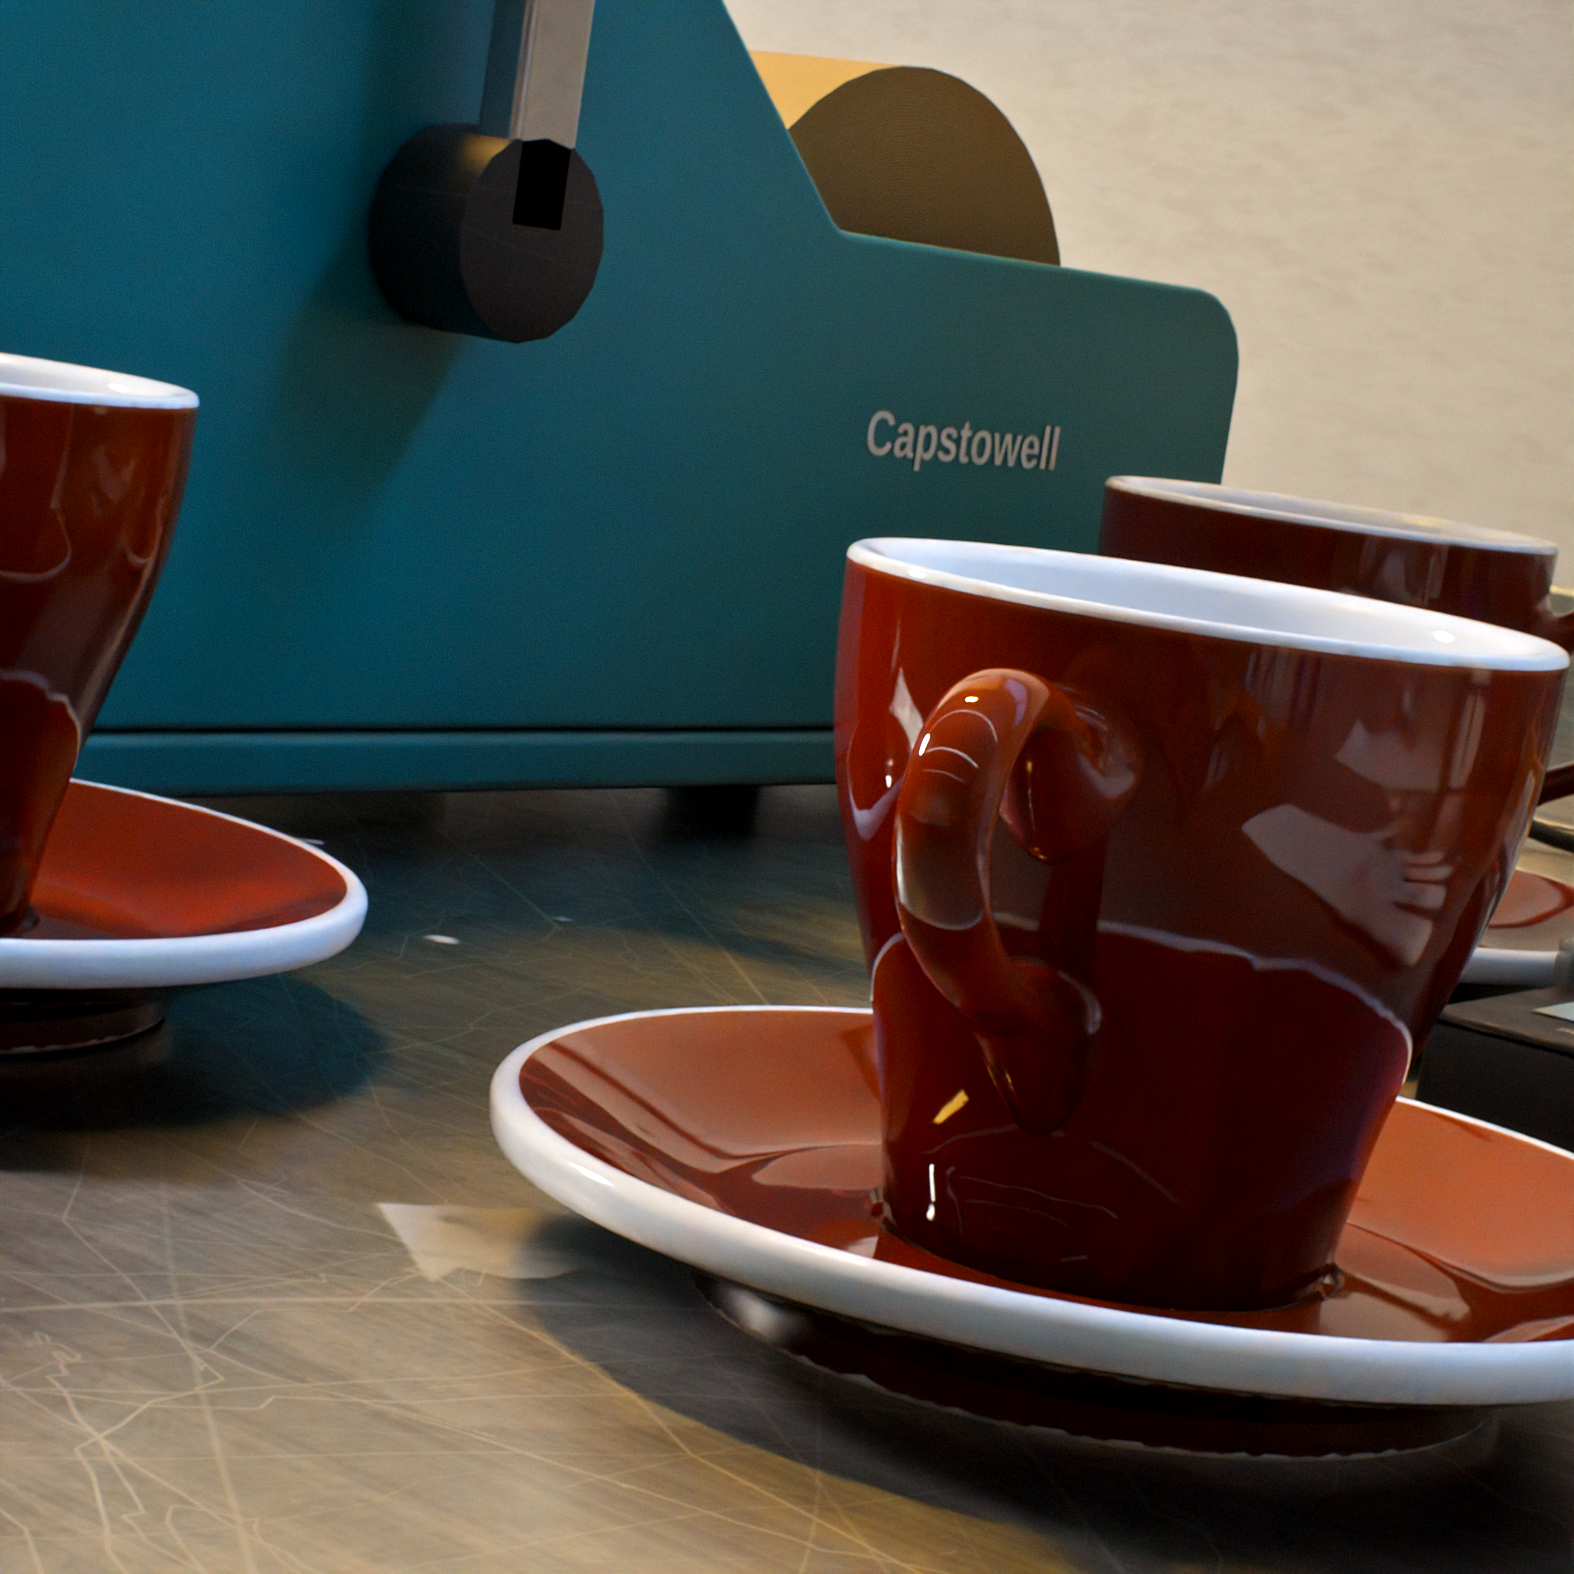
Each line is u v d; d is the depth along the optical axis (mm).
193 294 618
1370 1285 419
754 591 742
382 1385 364
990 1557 340
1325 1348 353
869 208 789
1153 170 1044
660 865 694
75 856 548
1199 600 447
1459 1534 366
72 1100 457
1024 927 386
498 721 694
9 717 478
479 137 640
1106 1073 389
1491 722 385
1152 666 375
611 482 704
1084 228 1059
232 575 637
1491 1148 461
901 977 402
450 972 568
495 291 639
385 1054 506
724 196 713
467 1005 546
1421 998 397
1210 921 381
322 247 638
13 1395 345
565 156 645
